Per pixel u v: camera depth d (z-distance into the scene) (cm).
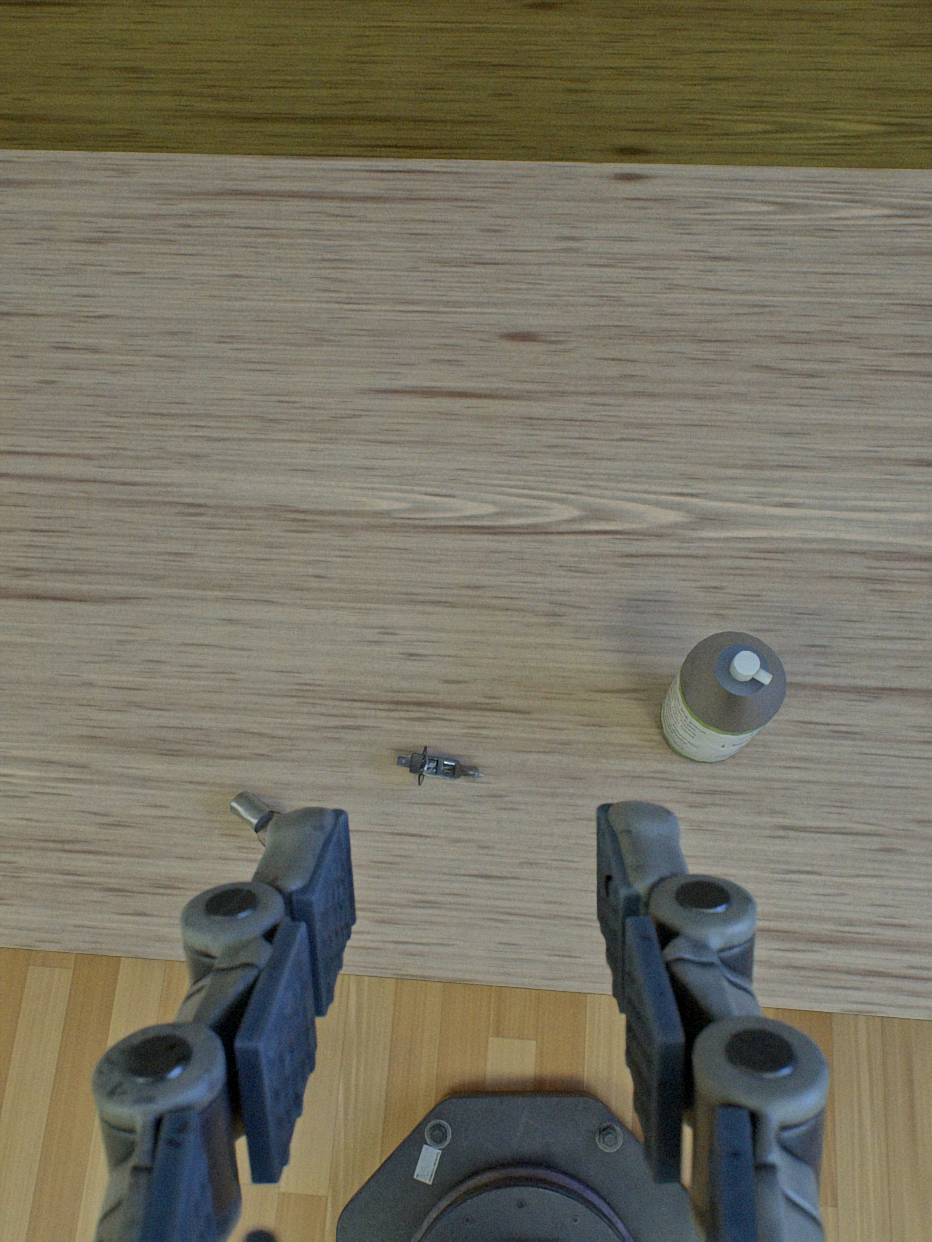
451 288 75.3
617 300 74.3
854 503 68.7
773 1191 10.4
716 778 63.8
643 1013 13.4
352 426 72.4
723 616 66.9
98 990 113.4
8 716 67.3
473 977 61.0
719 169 77.2
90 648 68.5
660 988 13.4
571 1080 108.3
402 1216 101.1
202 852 64.1
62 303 76.7
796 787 63.4
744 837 62.6
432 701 66.2
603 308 74.2
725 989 13.5
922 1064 107.0
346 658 67.3
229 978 14.0
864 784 63.2
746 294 73.9
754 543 68.2
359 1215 101.3
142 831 64.7
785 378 71.7
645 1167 101.3
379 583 68.8
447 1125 103.1
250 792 64.2
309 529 70.2
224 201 78.7
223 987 13.8
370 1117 108.2
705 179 77.0
